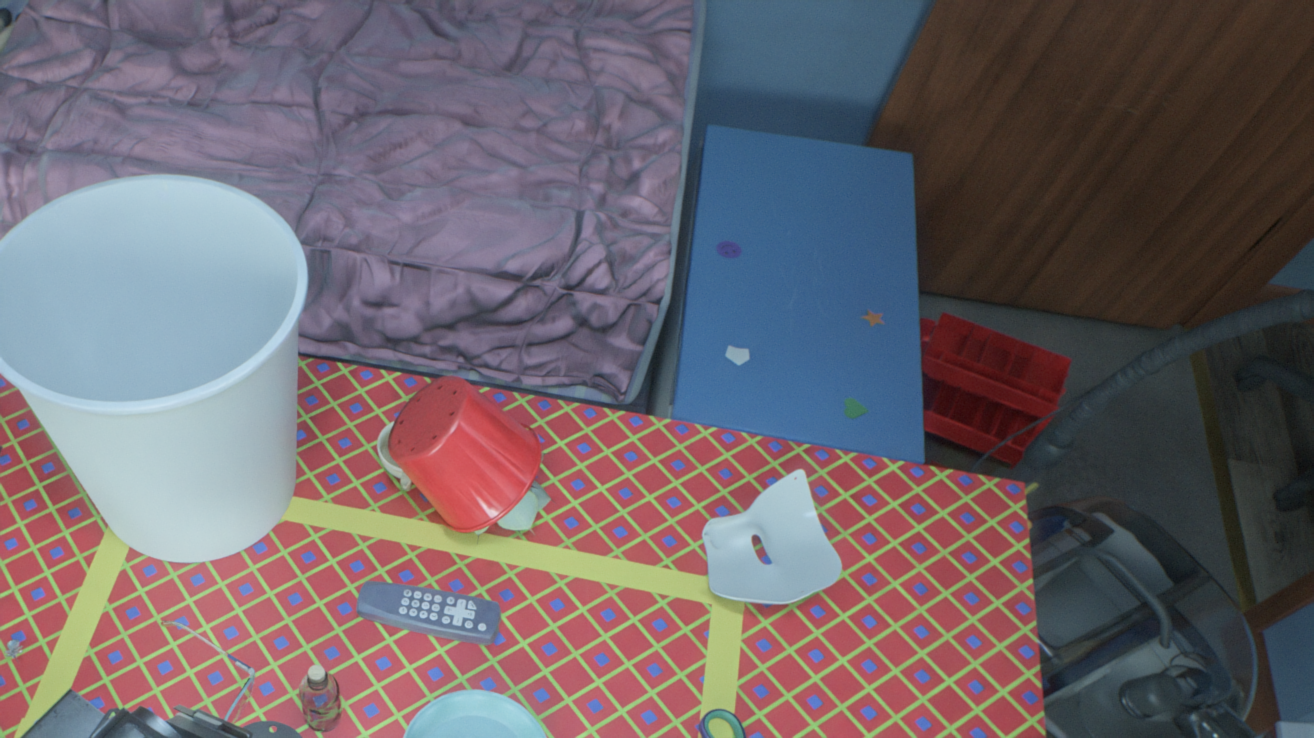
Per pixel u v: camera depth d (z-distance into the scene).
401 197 1.543
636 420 1.093
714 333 1.557
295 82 1.646
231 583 0.998
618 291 1.453
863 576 1.000
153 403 0.743
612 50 1.698
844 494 1.047
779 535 1.016
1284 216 1.950
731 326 1.564
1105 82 1.774
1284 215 1.949
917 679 0.946
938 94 1.859
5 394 1.115
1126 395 2.124
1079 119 1.842
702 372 1.519
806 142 1.774
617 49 1.696
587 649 0.962
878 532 1.024
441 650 0.962
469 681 0.947
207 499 0.898
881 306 1.585
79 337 0.951
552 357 1.596
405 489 1.034
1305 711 1.638
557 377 1.638
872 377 1.515
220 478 0.875
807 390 1.503
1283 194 1.875
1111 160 1.895
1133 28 1.686
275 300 0.914
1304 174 1.832
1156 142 1.846
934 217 2.085
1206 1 1.623
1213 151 1.836
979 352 1.952
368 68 1.677
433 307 1.536
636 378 1.626
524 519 0.995
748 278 1.614
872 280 1.612
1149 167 1.890
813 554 0.994
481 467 0.914
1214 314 2.179
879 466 1.064
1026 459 1.473
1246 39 1.657
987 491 1.048
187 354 1.035
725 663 0.954
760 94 2.054
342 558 1.011
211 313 0.986
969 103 1.861
